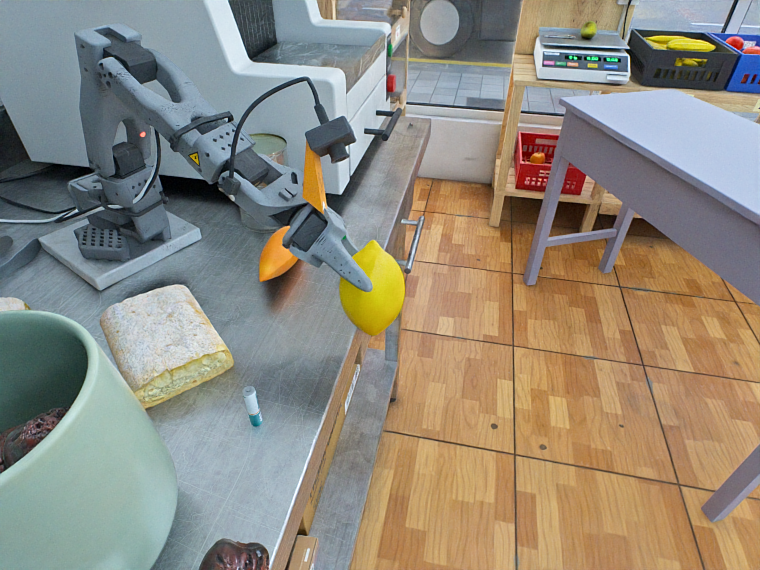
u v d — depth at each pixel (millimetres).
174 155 696
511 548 1176
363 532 1203
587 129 1475
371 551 1167
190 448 385
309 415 411
